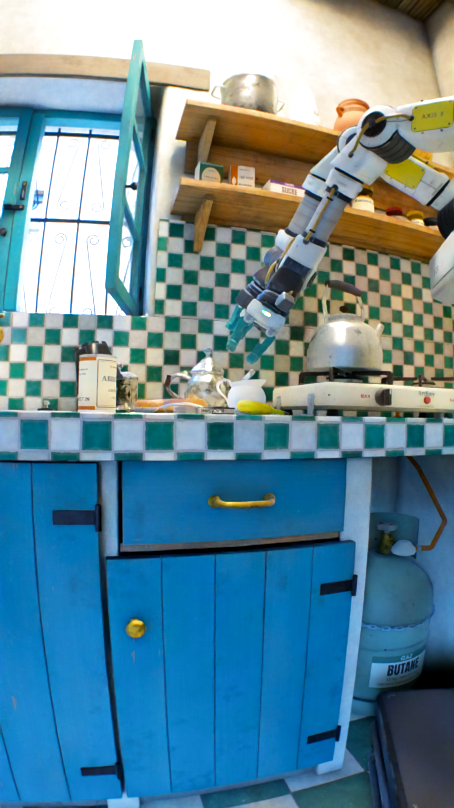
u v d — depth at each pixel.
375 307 1.509
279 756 0.804
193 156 1.314
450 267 0.686
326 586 0.819
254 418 0.757
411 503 1.455
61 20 1.169
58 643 0.680
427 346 1.578
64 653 0.682
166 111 1.298
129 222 1.239
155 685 0.728
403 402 1.007
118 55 1.239
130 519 0.716
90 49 1.210
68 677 0.684
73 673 0.686
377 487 1.511
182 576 0.742
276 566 0.791
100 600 0.702
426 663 1.295
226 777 0.771
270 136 1.273
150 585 0.726
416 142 0.615
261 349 0.833
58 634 0.680
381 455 0.832
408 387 1.014
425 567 1.359
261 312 0.820
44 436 0.660
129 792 0.712
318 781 0.841
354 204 1.345
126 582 0.714
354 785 0.816
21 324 1.183
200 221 1.226
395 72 1.569
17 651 0.659
